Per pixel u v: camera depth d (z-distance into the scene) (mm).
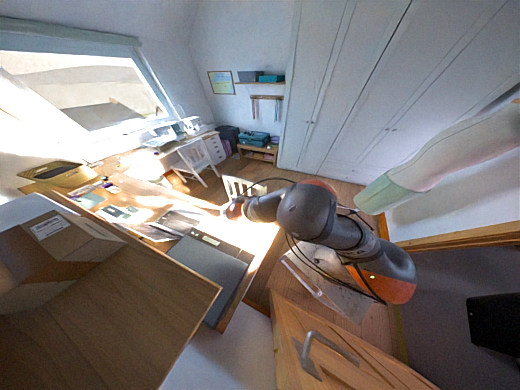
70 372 198
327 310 1004
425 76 976
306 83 1276
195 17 1587
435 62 911
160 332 227
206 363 374
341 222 315
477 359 823
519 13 695
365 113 1295
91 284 282
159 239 613
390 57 965
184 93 2076
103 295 267
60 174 1073
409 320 956
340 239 282
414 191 908
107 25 1219
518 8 686
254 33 1509
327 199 282
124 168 1400
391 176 1006
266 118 2323
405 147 1406
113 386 188
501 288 1086
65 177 1103
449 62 887
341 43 993
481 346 829
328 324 827
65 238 281
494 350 775
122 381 191
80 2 1023
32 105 1099
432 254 1296
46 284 247
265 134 2262
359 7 851
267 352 543
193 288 273
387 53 952
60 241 276
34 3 917
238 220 560
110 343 219
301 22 987
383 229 1464
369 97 1188
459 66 889
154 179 2009
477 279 1136
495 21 729
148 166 2065
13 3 874
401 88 1070
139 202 1018
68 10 1023
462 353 841
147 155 1622
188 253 594
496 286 1097
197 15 1565
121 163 1421
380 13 840
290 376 231
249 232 809
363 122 1363
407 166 921
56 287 261
